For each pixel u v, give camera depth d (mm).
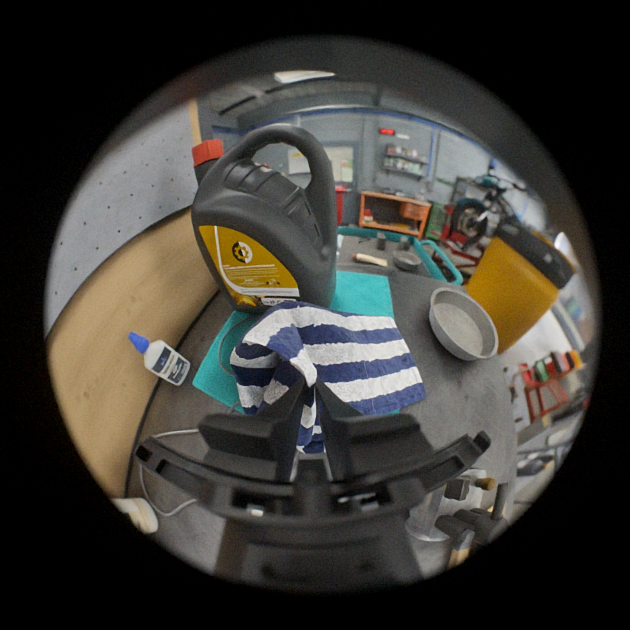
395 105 962
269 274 173
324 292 201
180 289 206
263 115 1410
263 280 181
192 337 219
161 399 137
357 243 657
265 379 148
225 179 107
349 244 648
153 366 115
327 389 91
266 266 165
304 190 140
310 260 167
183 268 204
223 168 97
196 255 227
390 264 529
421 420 132
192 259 220
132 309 114
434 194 2272
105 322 69
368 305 255
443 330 165
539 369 595
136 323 123
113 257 69
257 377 142
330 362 160
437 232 1645
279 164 2383
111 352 76
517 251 512
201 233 128
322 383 100
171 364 144
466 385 147
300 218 150
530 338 974
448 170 1701
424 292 278
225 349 204
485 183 681
